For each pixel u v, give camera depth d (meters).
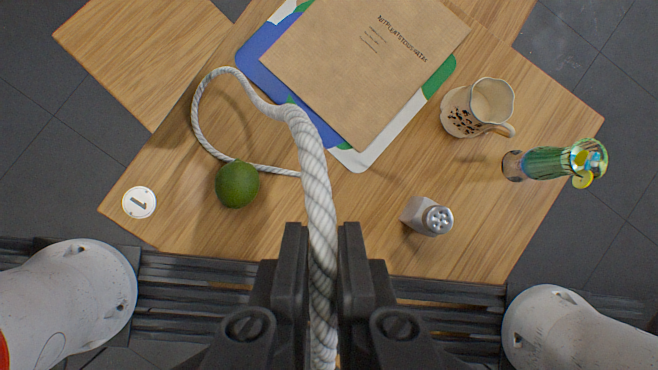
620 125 1.794
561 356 0.458
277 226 0.561
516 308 0.545
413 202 0.557
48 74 1.511
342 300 0.090
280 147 0.565
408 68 0.578
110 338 0.497
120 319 0.472
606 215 1.774
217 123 0.555
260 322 0.078
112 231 1.523
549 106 0.616
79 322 0.391
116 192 0.537
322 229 0.111
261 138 0.562
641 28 1.820
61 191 1.505
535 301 0.533
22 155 1.493
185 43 0.845
